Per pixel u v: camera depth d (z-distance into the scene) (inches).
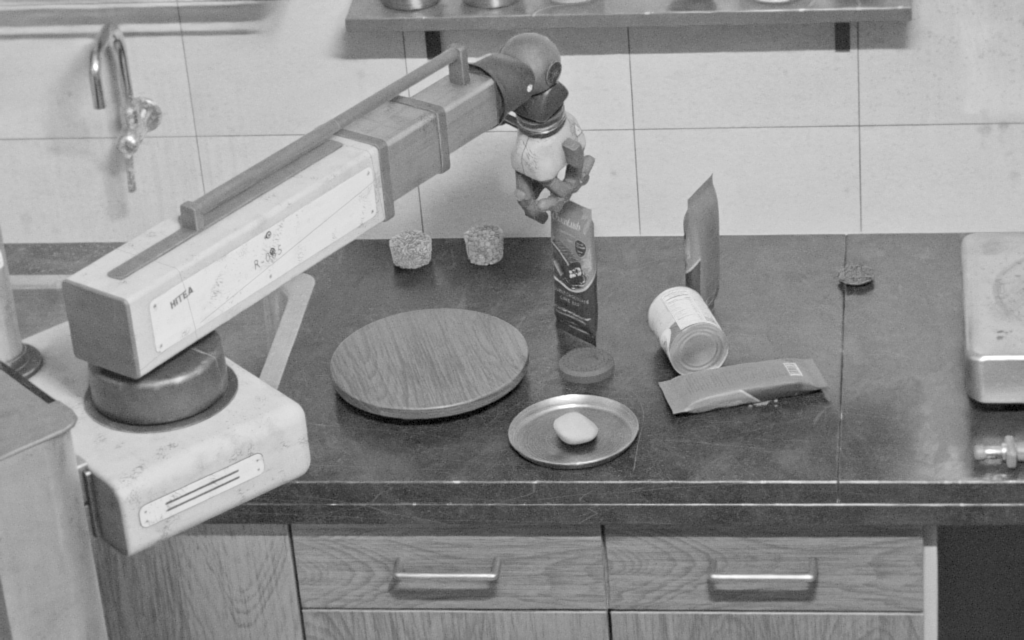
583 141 138.02
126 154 152.10
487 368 141.58
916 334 144.27
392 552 139.07
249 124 154.82
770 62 149.67
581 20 144.26
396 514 136.78
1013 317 137.82
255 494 117.36
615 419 139.14
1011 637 166.12
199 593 141.57
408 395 139.87
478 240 153.09
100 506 114.88
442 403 139.00
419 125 126.05
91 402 118.49
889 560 136.17
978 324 137.55
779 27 148.63
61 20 152.93
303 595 140.94
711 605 138.59
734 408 139.39
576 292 144.33
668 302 143.13
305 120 154.33
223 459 115.52
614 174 153.93
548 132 135.86
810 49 149.05
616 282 151.13
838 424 137.48
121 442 115.71
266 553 139.92
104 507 114.59
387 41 151.46
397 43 151.46
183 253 116.25
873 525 135.28
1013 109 149.50
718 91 150.82
